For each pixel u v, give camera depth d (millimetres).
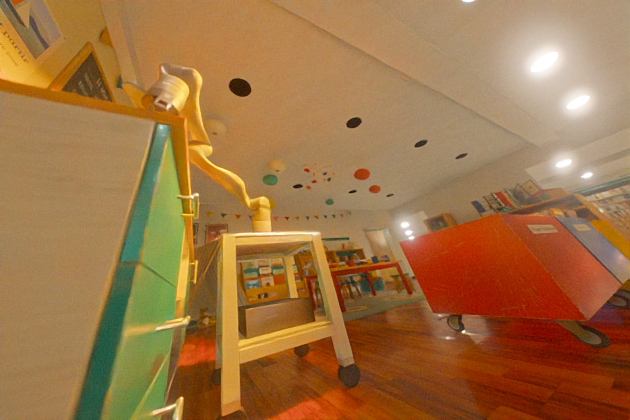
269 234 766
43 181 215
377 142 3296
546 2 1764
